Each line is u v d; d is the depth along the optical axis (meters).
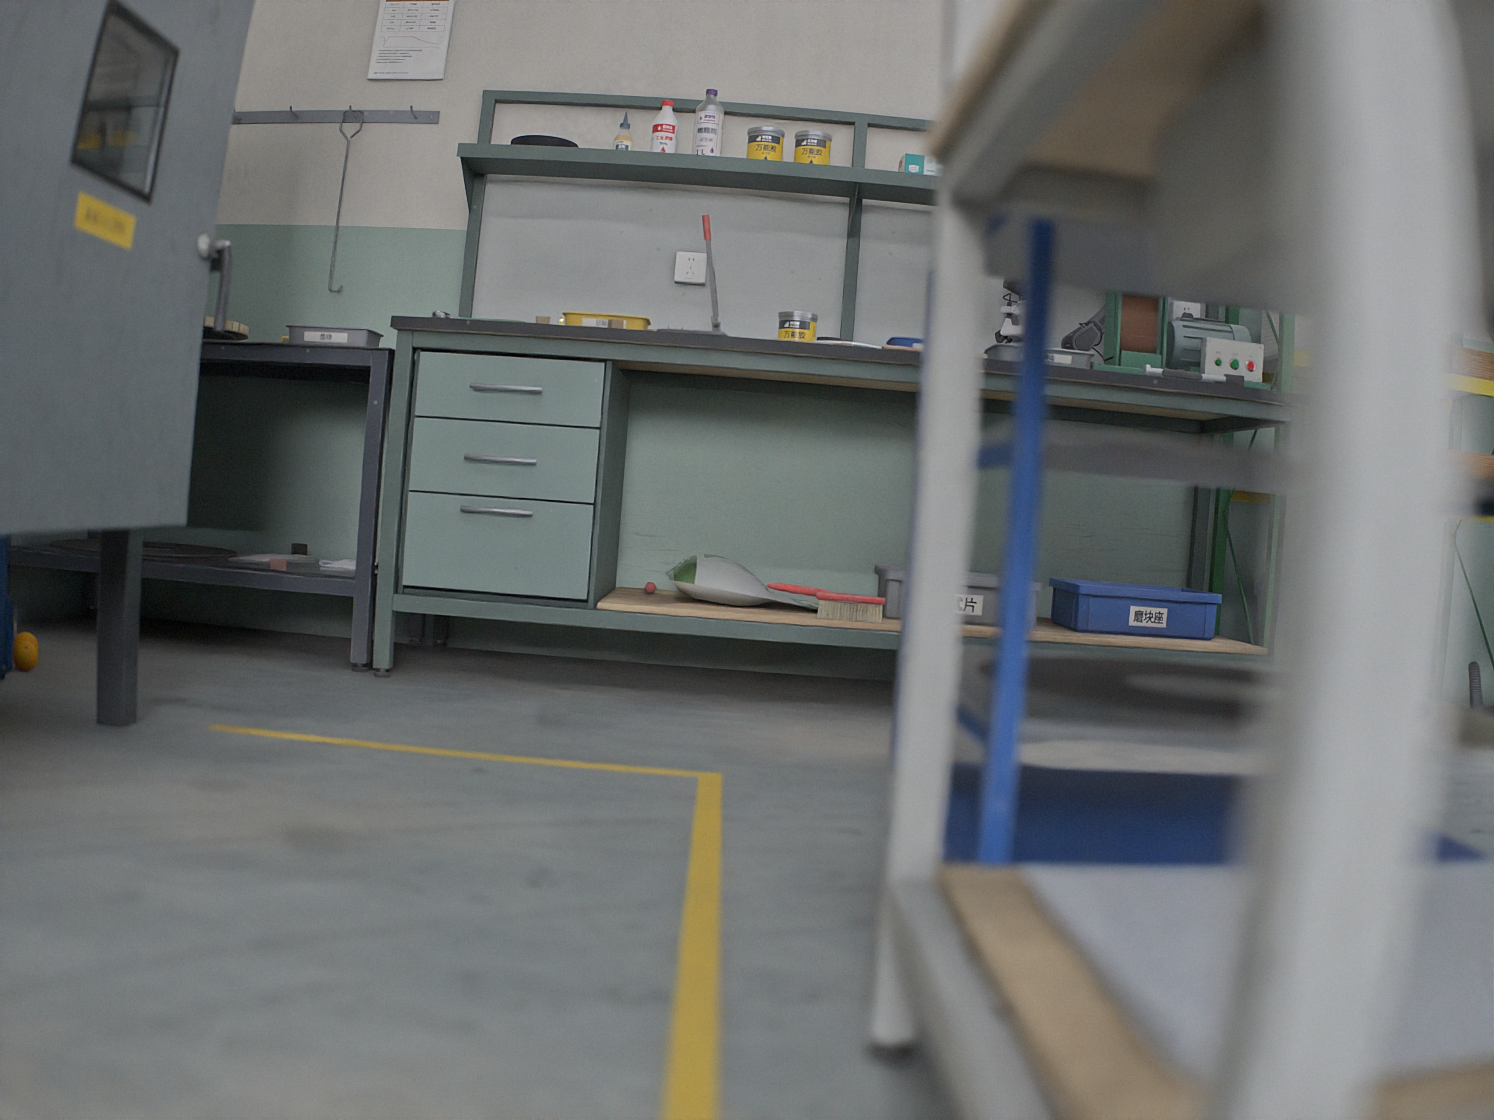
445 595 3.034
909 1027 1.066
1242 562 3.730
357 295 3.644
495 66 3.633
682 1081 1.006
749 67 3.652
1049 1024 0.712
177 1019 0.980
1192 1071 0.626
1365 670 0.315
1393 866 0.317
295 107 3.621
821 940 1.401
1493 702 3.768
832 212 3.655
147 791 1.709
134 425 1.875
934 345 1.050
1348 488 0.314
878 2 3.655
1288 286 0.736
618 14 3.638
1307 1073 0.318
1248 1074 0.324
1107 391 3.021
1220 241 0.672
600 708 2.850
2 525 1.476
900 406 3.692
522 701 2.851
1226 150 0.662
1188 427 3.672
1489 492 1.214
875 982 1.077
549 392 2.997
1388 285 0.313
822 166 3.402
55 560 3.017
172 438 2.033
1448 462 0.314
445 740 2.336
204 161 2.013
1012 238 1.499
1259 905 0.337
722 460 3.684
